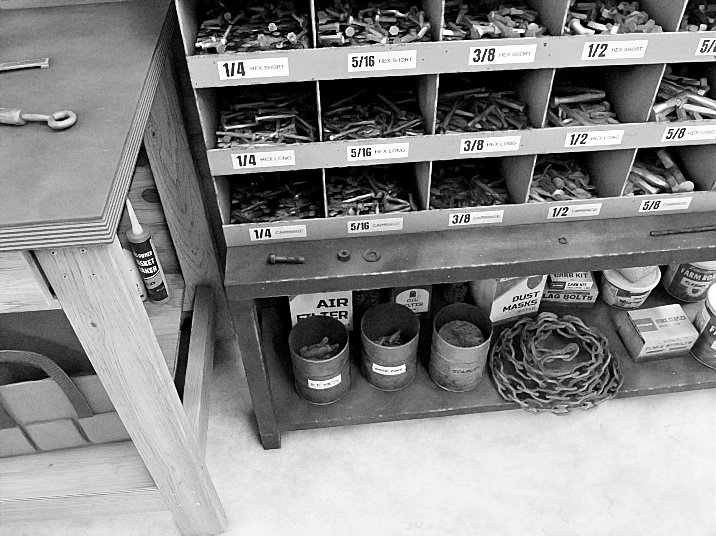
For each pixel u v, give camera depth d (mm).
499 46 903
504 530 1305
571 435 1464
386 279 1085
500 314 1555
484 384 1453
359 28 951
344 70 906
